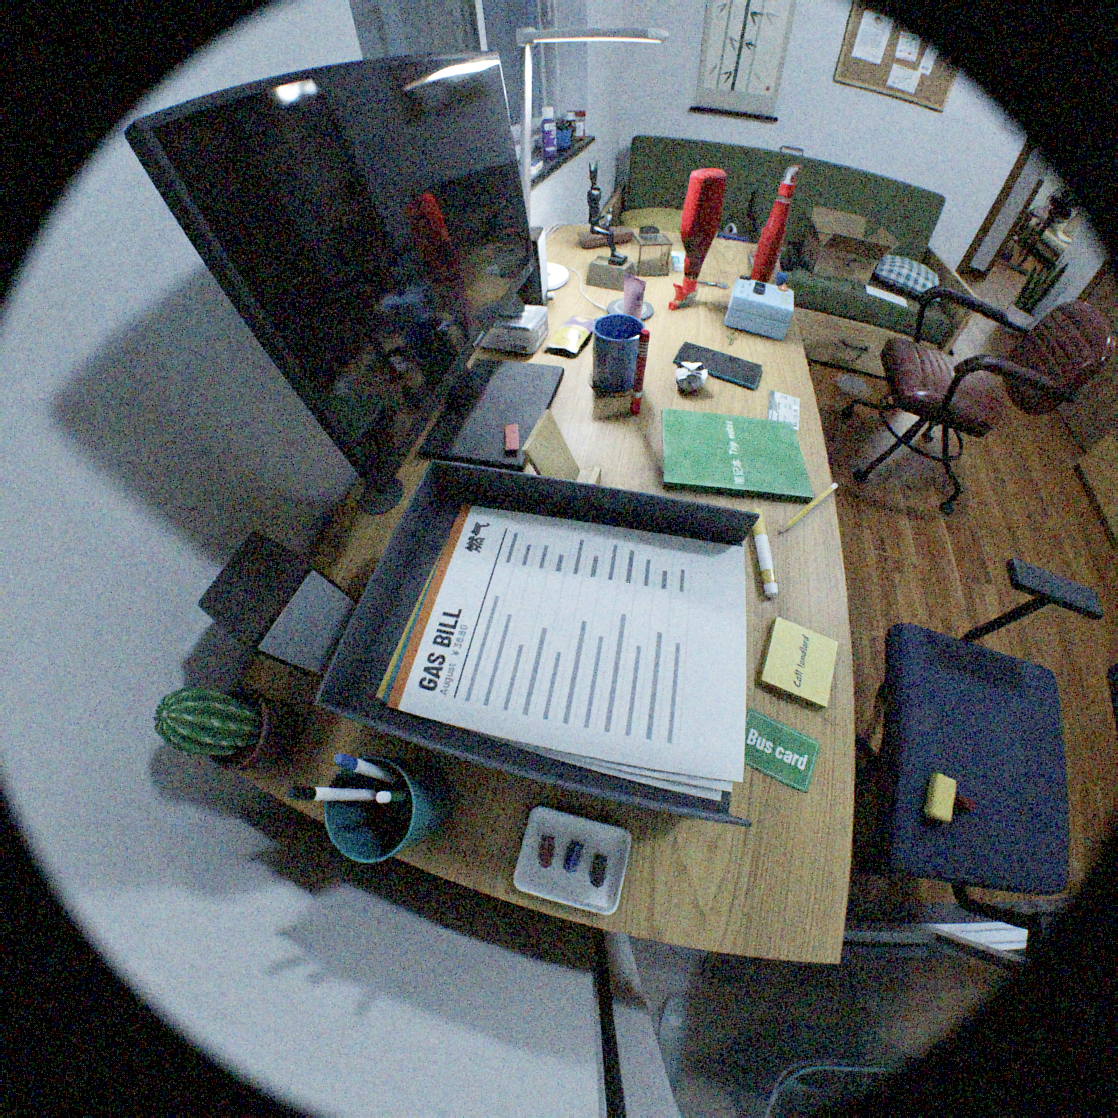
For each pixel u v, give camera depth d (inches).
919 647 24.72
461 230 15.81
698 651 12.46
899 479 56.67
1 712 6.37
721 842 12.14
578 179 49.56
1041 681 22.13
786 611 16.42
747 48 47.39
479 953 12.70
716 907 11.05
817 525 18.61
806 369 25.27
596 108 48.68
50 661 7.94
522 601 13.59
